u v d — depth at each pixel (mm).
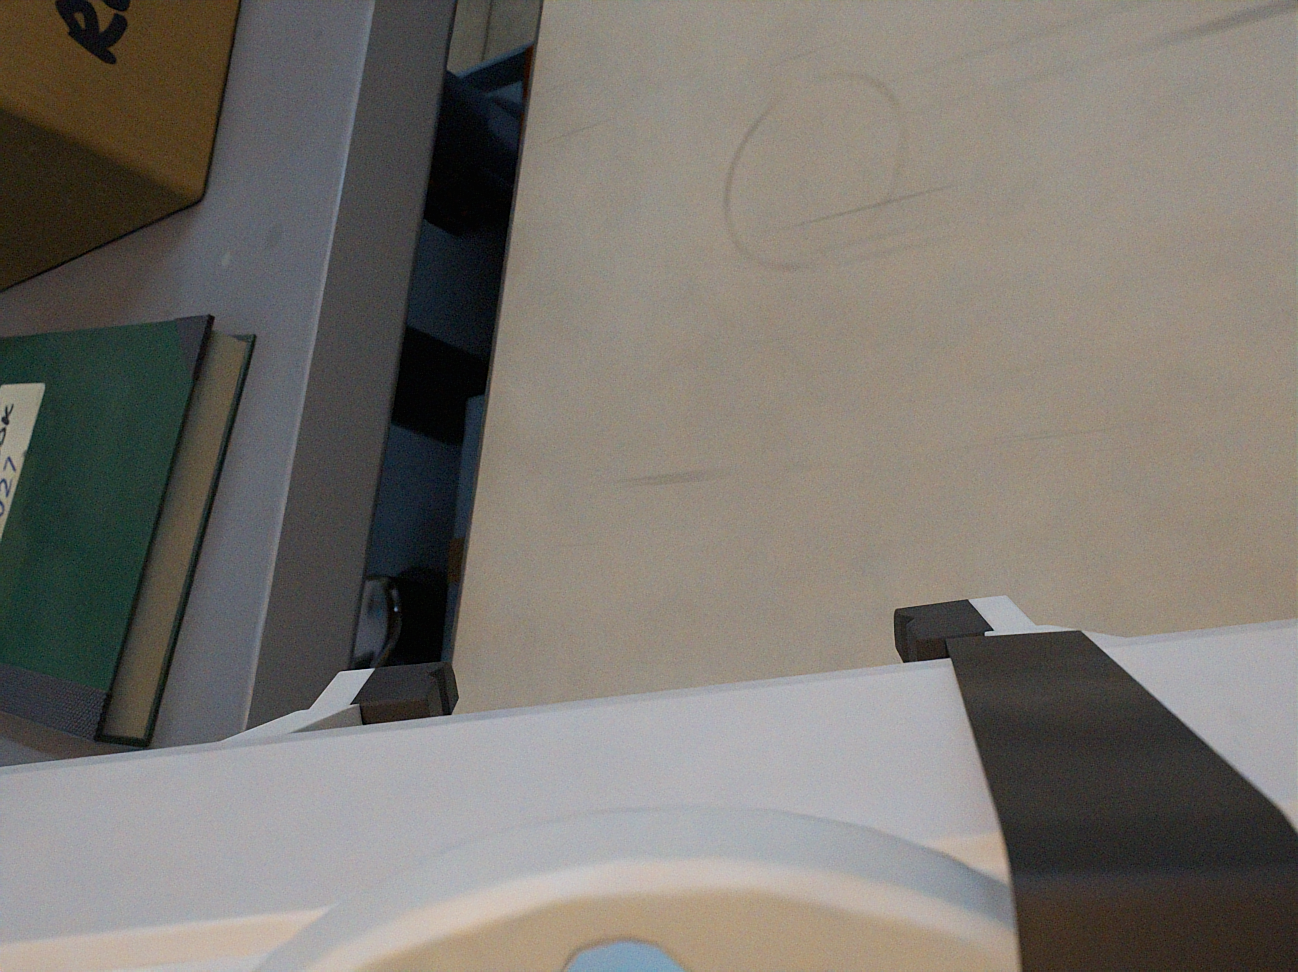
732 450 400
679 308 430
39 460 558
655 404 425
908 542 352
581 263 467
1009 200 361
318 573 443
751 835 59
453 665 452
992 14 382
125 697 480
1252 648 110
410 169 493
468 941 57
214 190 571
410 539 927
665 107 461
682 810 62
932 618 160
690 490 406
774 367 398
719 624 385
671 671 391
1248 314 311
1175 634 118
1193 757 69
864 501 365
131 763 116
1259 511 297
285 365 497
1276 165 316
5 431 588
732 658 379
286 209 528
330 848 94
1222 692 102
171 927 85
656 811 62
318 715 150
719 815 61
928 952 57
